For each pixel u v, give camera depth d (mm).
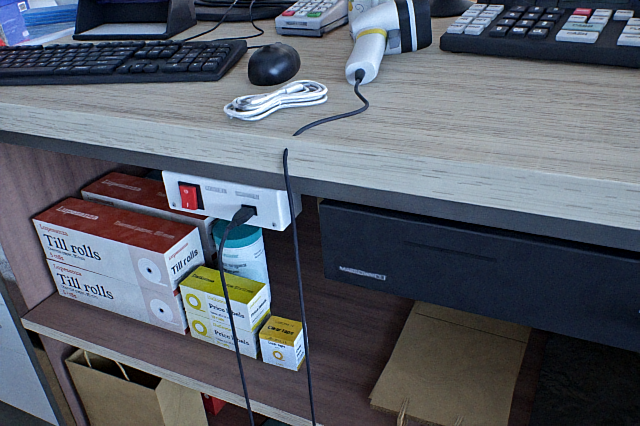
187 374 872
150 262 890
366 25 745
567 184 447
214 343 924
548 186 454
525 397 789
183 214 967
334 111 603
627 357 839
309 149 541
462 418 753
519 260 510
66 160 1062
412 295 585
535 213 471
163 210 985
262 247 945
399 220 547
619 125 519
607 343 512
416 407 775
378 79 689
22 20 2933
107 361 1211
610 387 793
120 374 1260
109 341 950
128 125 634
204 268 924
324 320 957
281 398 818
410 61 746
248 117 589
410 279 576
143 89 722
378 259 582
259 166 578
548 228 487
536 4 790
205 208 662
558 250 489
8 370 1327
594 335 514
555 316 522
